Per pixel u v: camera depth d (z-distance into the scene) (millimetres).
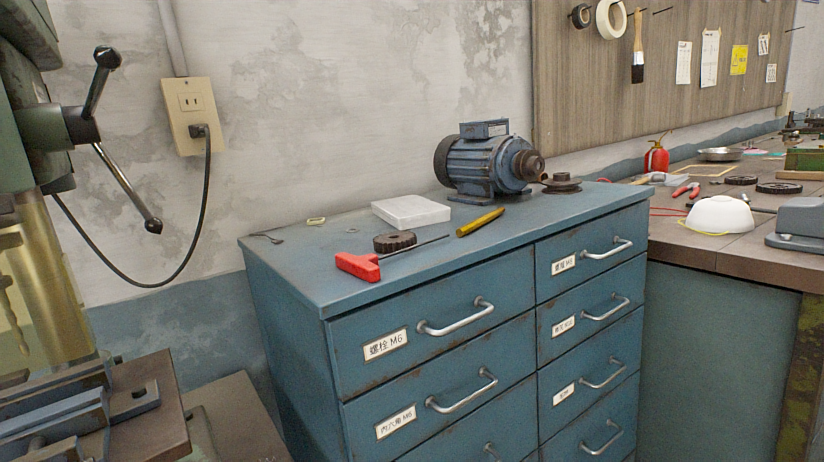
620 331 835
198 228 619
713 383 856
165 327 736
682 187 1206
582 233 700
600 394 833
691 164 1607
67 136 369
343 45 831
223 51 713
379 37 872
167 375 452
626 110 1384
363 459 515
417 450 566
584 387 793
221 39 708
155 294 718
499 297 608
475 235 623
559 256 674
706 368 860
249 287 808
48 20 482
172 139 693
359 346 483
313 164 838
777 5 1946
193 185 722
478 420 629
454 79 1001
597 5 1206
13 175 318
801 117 2526
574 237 689
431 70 959
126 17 632
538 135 1158
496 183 784
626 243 730
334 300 451
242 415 677
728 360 822
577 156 1328
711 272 1058
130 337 708
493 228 648
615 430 900
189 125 658
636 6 1315
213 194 743
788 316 725
